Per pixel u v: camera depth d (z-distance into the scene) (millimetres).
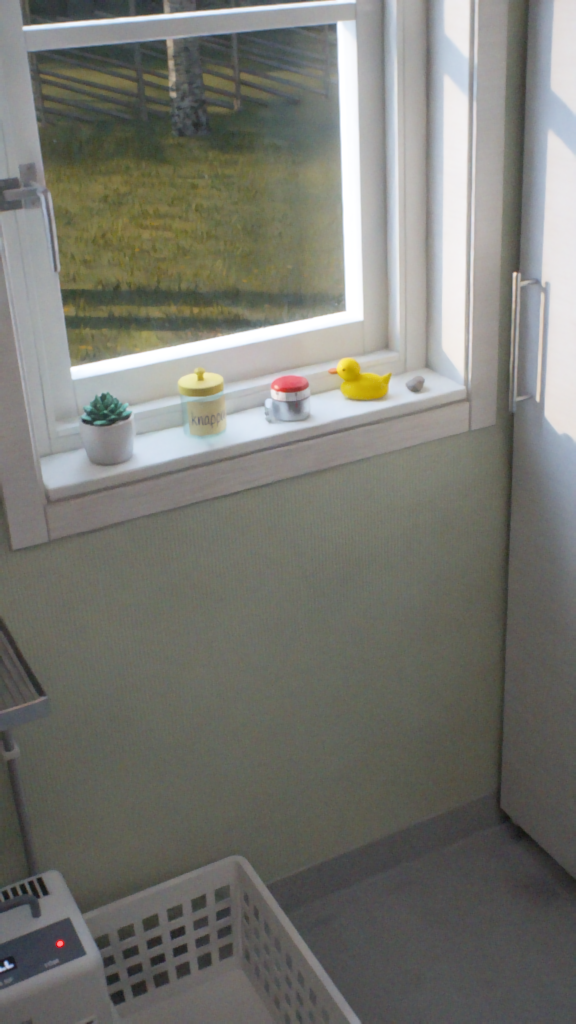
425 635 2204
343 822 2292
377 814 2328
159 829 2082
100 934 2034
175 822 2093
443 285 1997
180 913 2182
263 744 2120
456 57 1810
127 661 1915
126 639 1898
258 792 2159
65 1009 1602
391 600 2132
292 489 1938
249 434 1863
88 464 1789
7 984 1561
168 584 1896
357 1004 2116
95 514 1773
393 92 1883
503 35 1785
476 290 1942
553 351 1928
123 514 1795
